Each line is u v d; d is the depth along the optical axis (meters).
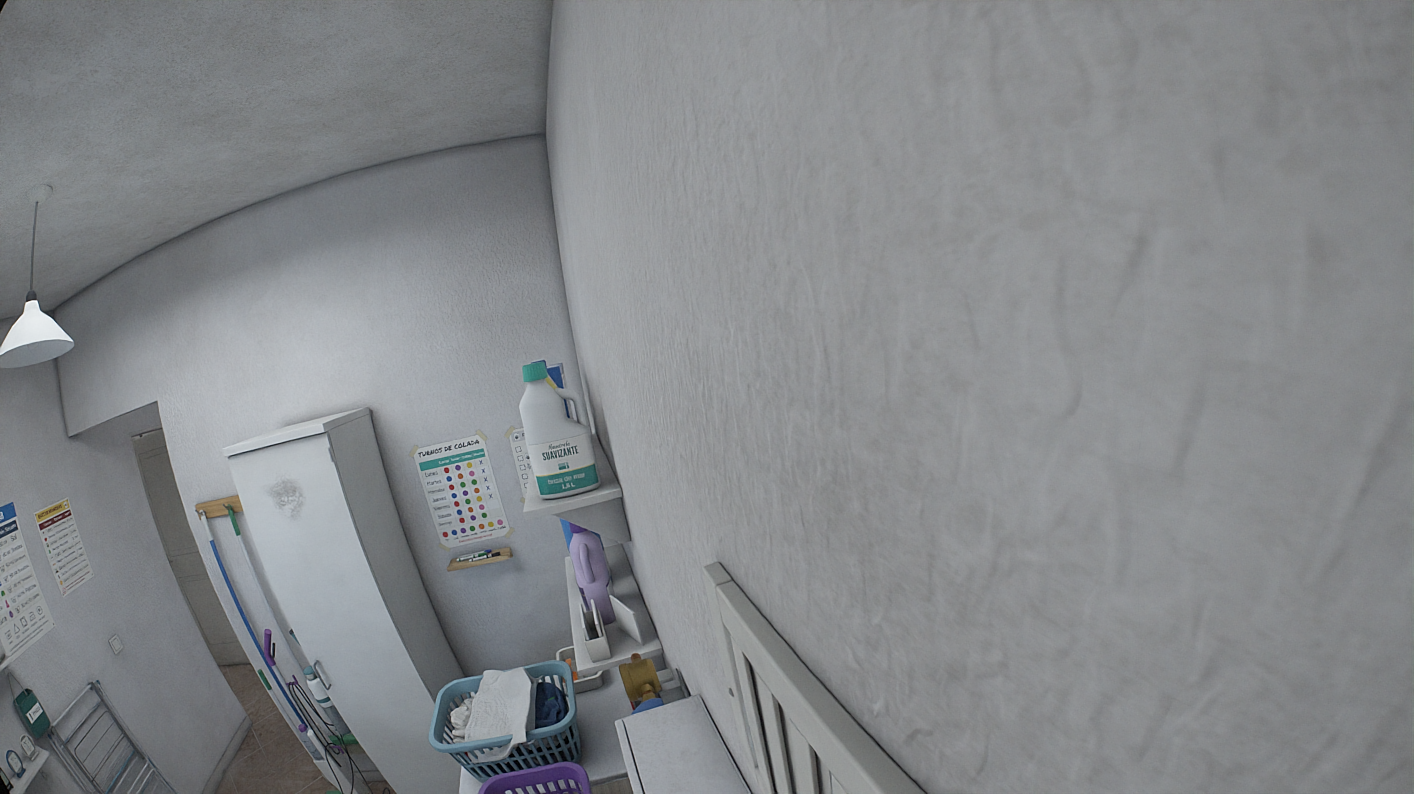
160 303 1.047
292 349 1.358
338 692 1.151
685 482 0.319
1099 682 0.055
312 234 1.340
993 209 0.064
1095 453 0.055
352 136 1.073
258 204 1.217
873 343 0.101
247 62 0.478
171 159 0.586
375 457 1.469
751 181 0.138
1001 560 0.076
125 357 0.967
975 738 0.084
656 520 0.513
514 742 0.883
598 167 0.426
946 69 0.063
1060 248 0.055
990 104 0.058
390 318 1.507
